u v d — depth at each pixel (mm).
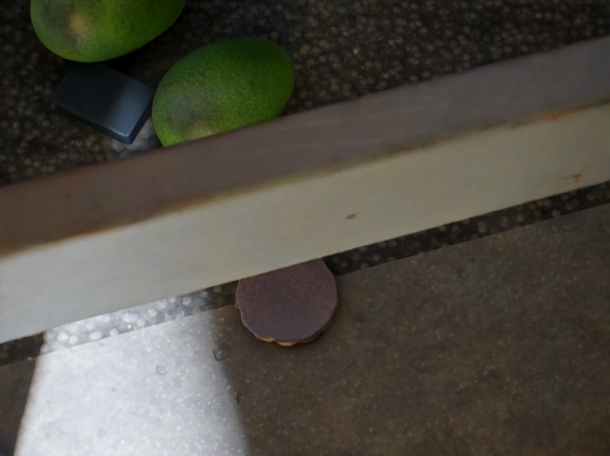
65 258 284
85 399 626
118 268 299
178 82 627
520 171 317
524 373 631
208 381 630
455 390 627
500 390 627
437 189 312
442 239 663
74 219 277
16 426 620
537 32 720
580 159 321
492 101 290
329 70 710
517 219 668
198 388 628
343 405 624
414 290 651
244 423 620
